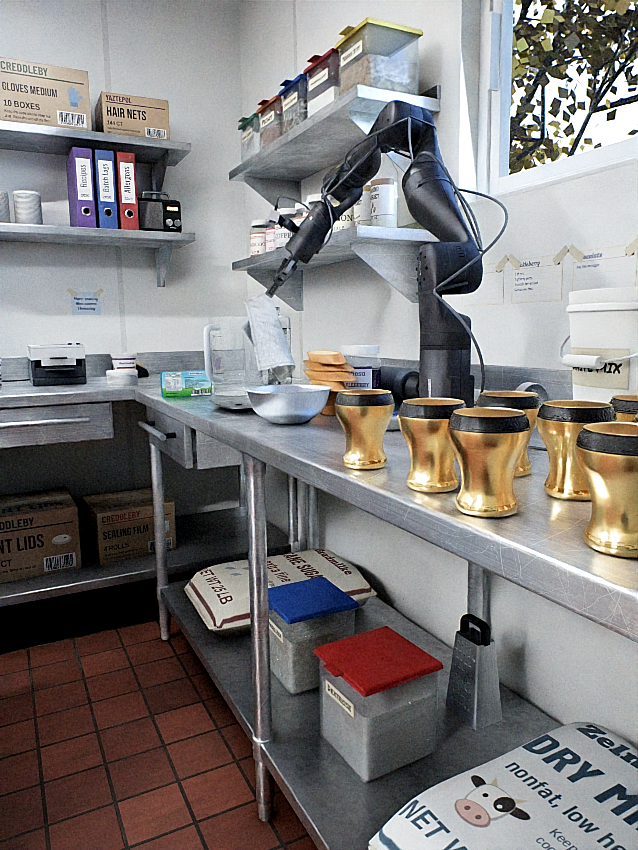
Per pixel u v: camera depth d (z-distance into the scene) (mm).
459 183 1649
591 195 1291
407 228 1689
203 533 2742
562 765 1108
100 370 2779
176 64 2789
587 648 1395
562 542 580
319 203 1619
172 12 2754
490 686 1427
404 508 734
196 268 2942
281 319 1968
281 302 2720
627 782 1065
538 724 1429
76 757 1642
